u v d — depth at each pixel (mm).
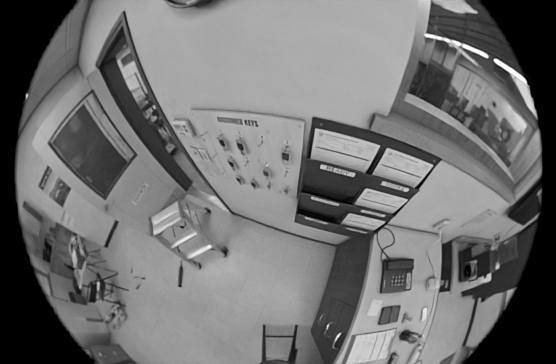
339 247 1355
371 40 193
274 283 1347
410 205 546
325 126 423
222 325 1009
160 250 1509
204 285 1301
